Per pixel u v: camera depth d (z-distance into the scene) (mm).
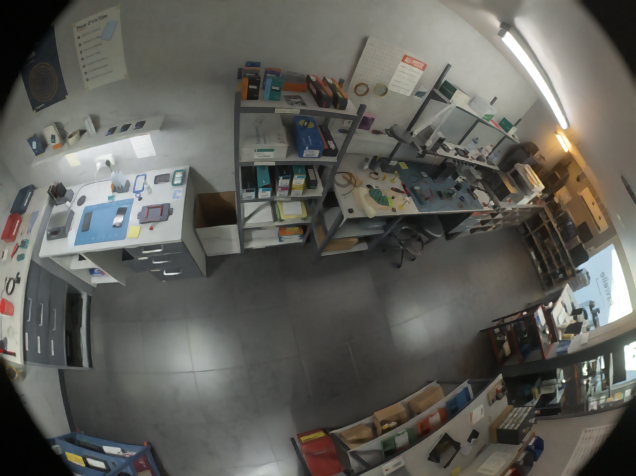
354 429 1238
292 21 707
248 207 1630
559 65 316
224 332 1552
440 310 2230
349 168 1564
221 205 1764
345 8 682
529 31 289
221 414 1198
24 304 379
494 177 2134
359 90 1153
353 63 993
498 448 659
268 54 840
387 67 1026
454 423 827
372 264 2284
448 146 1658
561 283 2749
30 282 476
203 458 925
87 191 938
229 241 1702
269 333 1661
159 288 1531
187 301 1571
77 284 1026
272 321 1719
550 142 2054
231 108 1060
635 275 904
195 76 805
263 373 1478
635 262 739
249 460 1037
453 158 1591
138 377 1094
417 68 1044
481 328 2260
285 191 1347
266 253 2012
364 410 1500
